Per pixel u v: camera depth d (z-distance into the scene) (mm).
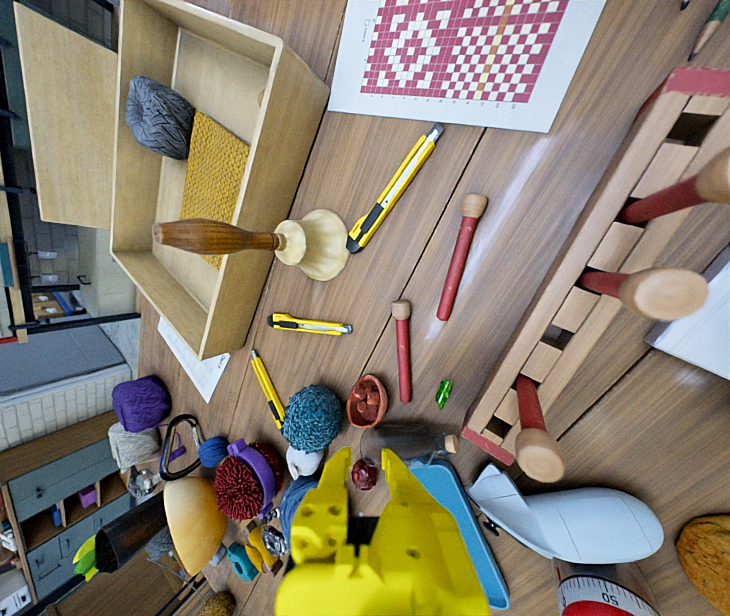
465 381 234
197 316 397
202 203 353
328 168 269
